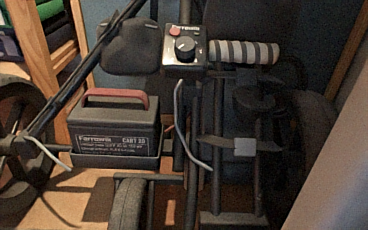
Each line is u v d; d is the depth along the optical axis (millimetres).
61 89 463
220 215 402
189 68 324
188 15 367
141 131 401
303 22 674
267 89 445
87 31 671
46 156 620
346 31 688
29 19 533
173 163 446
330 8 653
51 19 743
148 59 489
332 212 143
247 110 414
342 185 133
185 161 459
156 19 499
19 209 513
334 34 693
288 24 410
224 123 435
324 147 155
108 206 578
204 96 439
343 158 132
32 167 593
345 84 754
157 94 786
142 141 413
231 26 414
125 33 464
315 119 405
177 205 591
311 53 725
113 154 430
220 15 413
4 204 476
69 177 642
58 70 744
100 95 404
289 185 501
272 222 531
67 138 731
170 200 601
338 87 763
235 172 463
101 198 595
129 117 402
